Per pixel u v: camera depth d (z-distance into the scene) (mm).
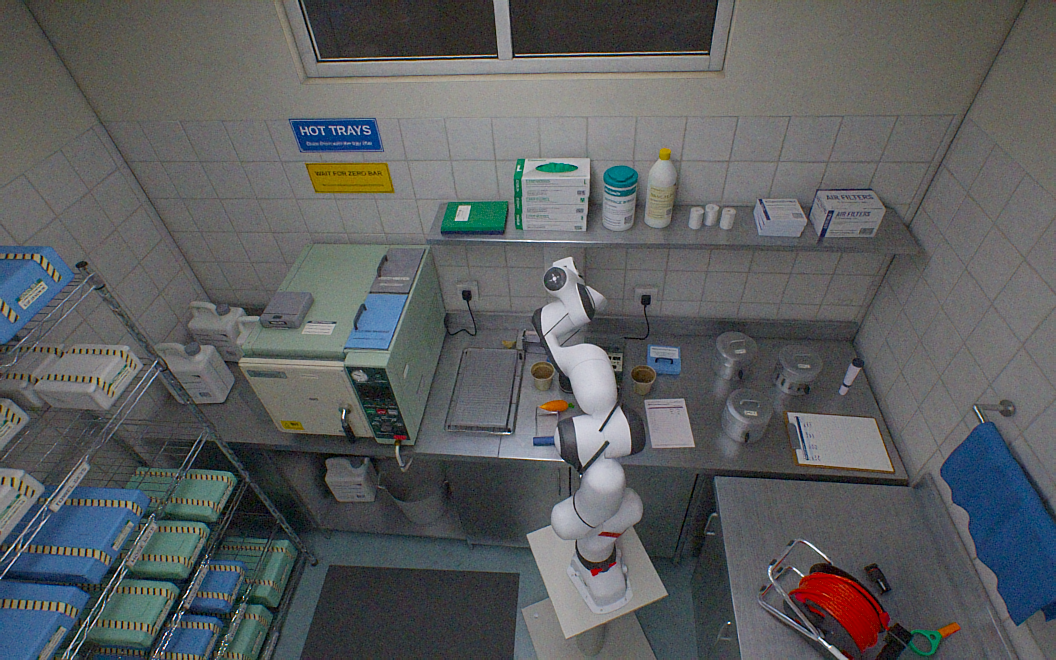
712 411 2070
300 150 1926
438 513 2603
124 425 2058
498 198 1996
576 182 1734
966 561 1565
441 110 1785
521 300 2328
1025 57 1433
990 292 1520
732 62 1603
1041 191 1363
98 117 1918
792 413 2040
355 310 1889
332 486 2612
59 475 1817
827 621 1399
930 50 1536
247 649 2154
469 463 2077
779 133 1734
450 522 2625
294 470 2379
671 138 1779
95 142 1905
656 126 1756
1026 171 1413
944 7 1464
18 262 1291
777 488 1840
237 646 2143
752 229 1820
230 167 2004
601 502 1340
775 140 1751
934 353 1757
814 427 1993
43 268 1314
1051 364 1319
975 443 1418
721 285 2174
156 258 2182
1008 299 1456
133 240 2071
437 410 2135
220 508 1965
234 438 2088
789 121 1707
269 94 1799
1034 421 1365
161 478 2012
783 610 1578
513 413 2108
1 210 1618
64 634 1402
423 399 2099
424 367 2101
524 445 2006
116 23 1688
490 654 2335
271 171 2000
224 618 2035
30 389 1489
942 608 1565
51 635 1369
